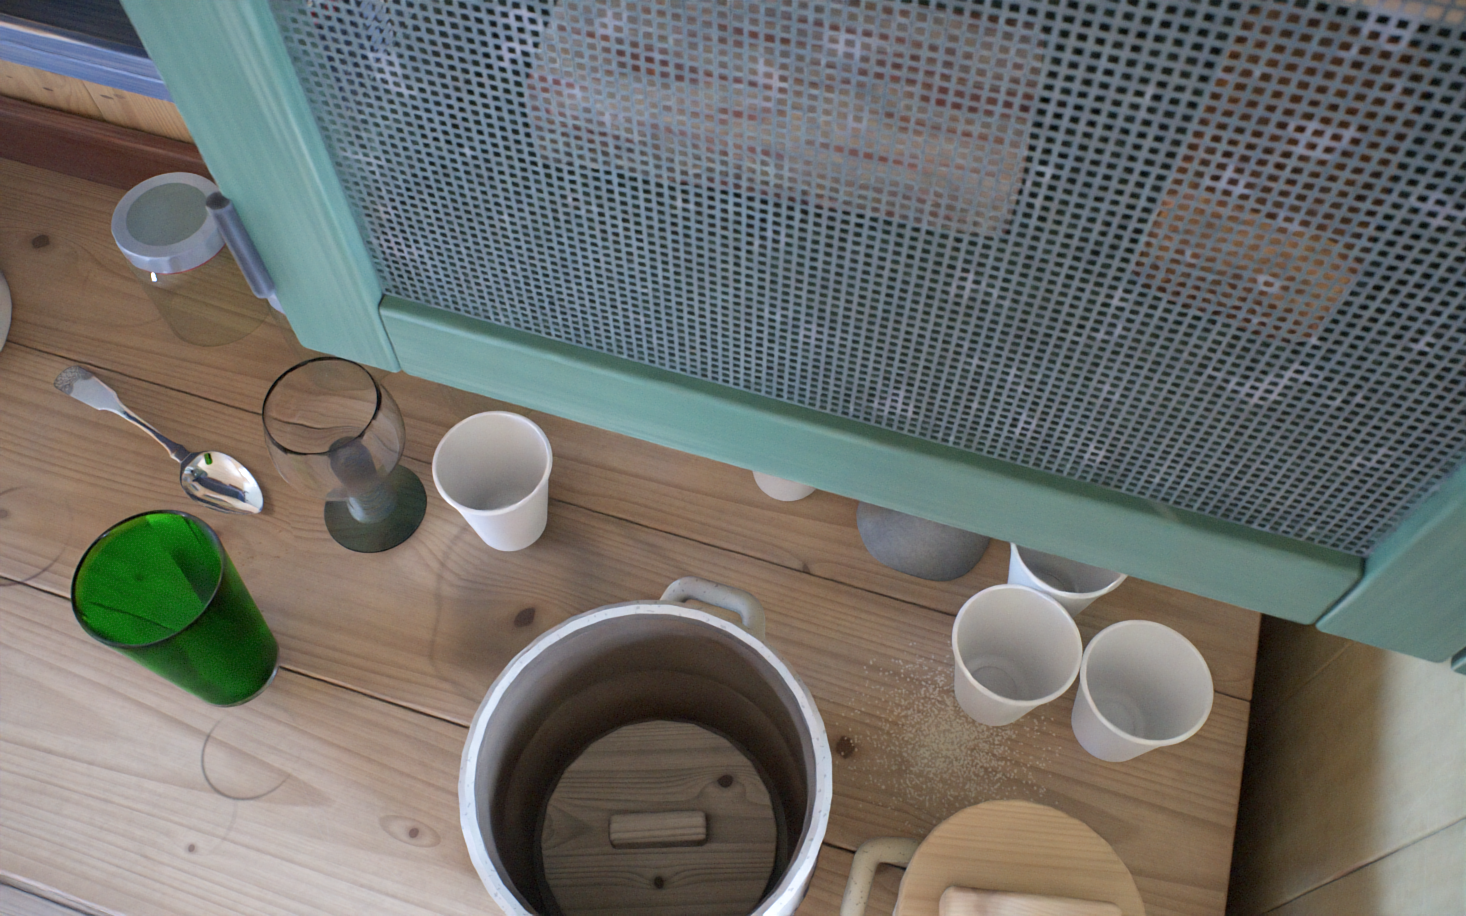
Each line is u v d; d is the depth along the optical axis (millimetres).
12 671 870
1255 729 950
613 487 938
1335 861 736
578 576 903
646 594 896
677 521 925
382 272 468
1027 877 676
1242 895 877
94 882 801
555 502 933
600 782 803
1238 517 426
